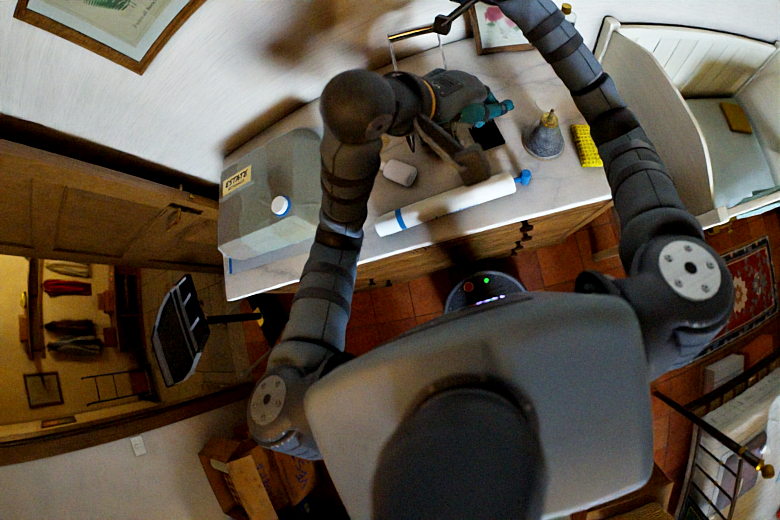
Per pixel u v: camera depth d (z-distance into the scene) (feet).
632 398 0.325
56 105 0.873
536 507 0.189
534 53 1.635
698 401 2.182
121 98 1.333
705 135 1.947
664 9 0.970
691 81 1.751
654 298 0.392
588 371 0.363
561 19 0.611
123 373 8.498
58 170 1.147
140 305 9.654
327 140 0.723
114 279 8.469
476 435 0.260
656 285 0.404
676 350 0.353
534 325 0.406
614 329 0.353
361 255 2.038
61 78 0.720
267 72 1.861
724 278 0.304
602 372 0.354
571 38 0.650
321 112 0.601
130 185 1.947
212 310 7.266
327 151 0.738
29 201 1.157
